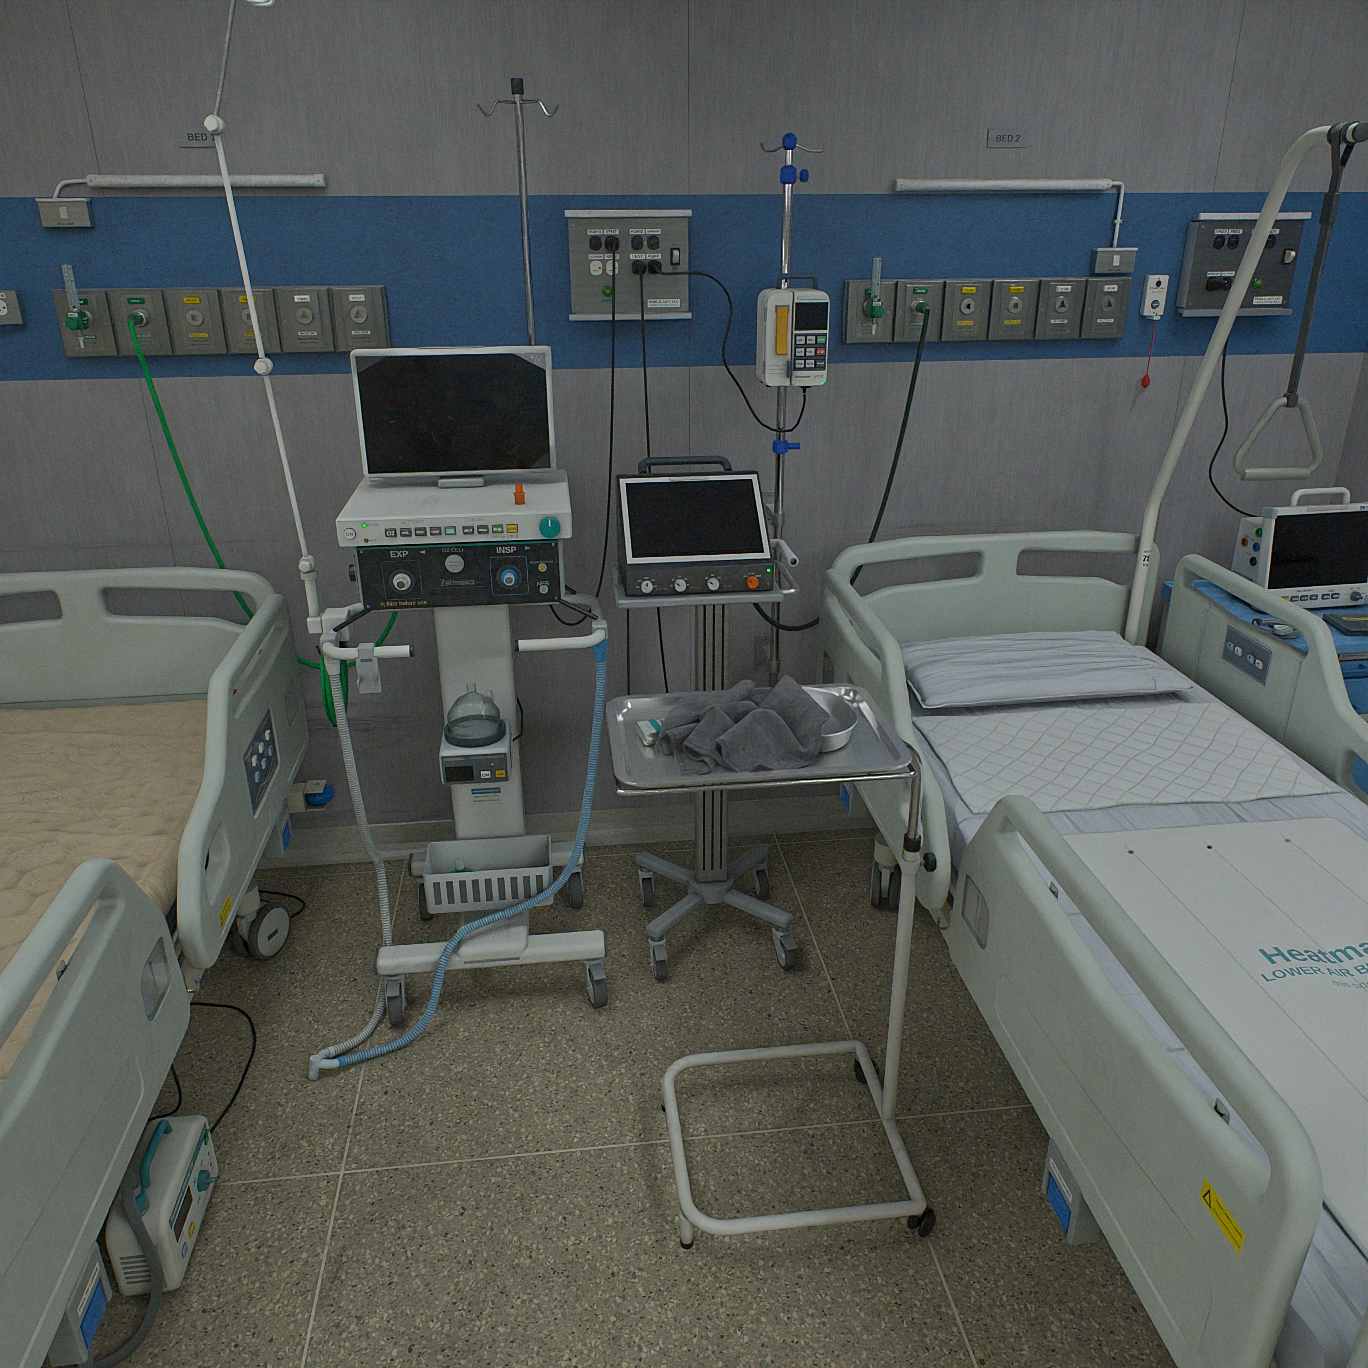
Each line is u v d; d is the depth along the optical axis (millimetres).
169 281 2645
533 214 2683
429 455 2400
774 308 2558
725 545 2429
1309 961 1699
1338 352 3065
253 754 2303
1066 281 2865
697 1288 1969
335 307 2679
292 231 2634
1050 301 2878
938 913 2651
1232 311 2459
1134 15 2671
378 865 2670
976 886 1848
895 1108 2206
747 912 3024
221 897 2037
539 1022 2618
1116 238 2856
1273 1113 1096
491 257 2709
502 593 2320
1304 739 2451
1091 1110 1470
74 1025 1418
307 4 2461
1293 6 2706
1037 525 3159
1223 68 2742
